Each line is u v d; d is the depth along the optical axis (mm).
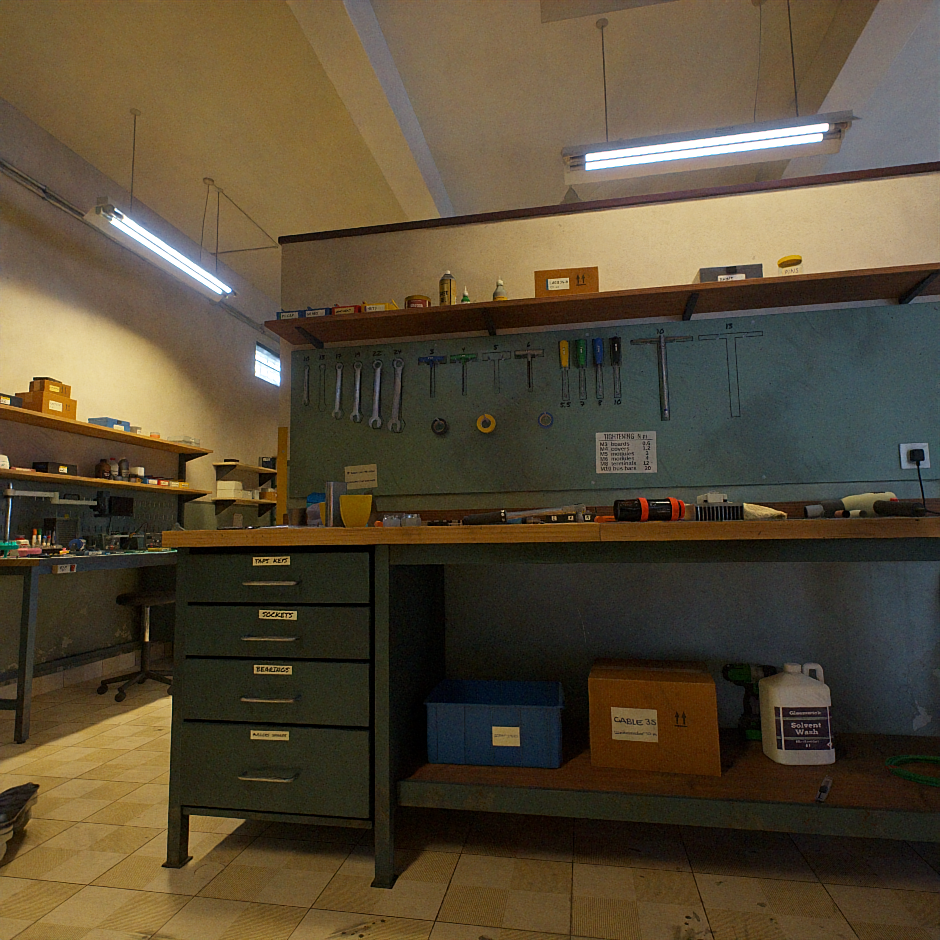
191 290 5106
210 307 5363
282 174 4238
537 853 1701
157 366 4658
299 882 1577
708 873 1588
